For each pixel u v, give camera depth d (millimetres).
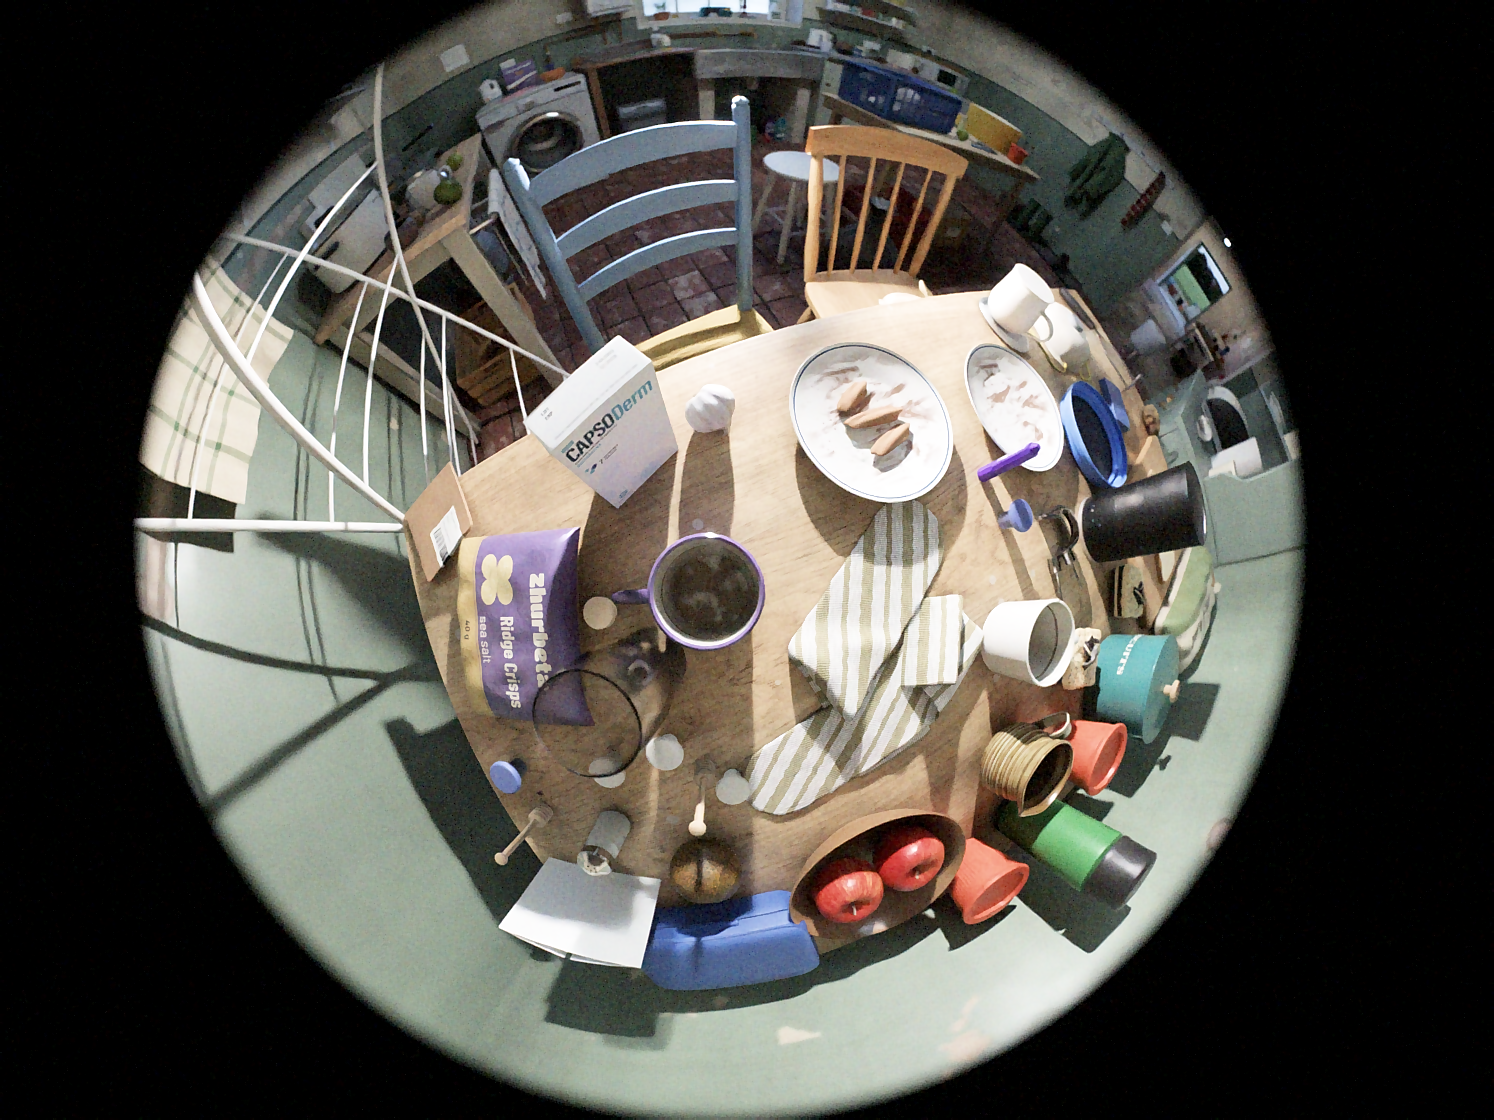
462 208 414
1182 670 216
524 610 290
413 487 782
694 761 311
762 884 284
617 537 344
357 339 501
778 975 192
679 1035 132
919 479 335
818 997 177
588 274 1293
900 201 1223
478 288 638
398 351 786
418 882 252
